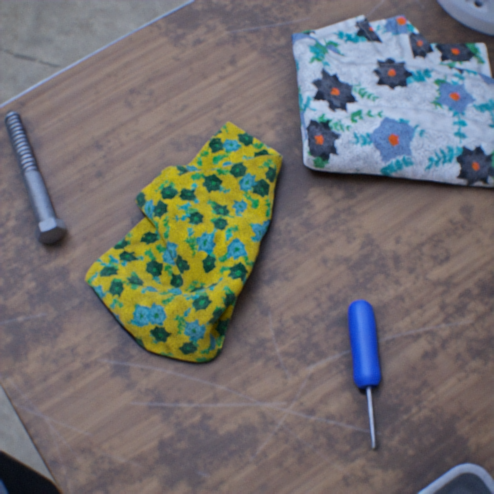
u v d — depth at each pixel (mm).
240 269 676
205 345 661
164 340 665
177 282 701
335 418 655
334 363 673
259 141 752
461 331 678
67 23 1955
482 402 653
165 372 676
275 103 772
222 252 684
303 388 666
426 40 781
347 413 656
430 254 706
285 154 750
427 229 716
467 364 667
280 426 654
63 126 773
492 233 711
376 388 663
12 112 766
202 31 810
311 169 743
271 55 794
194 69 792
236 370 674
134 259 709
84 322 695
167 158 754
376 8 813
